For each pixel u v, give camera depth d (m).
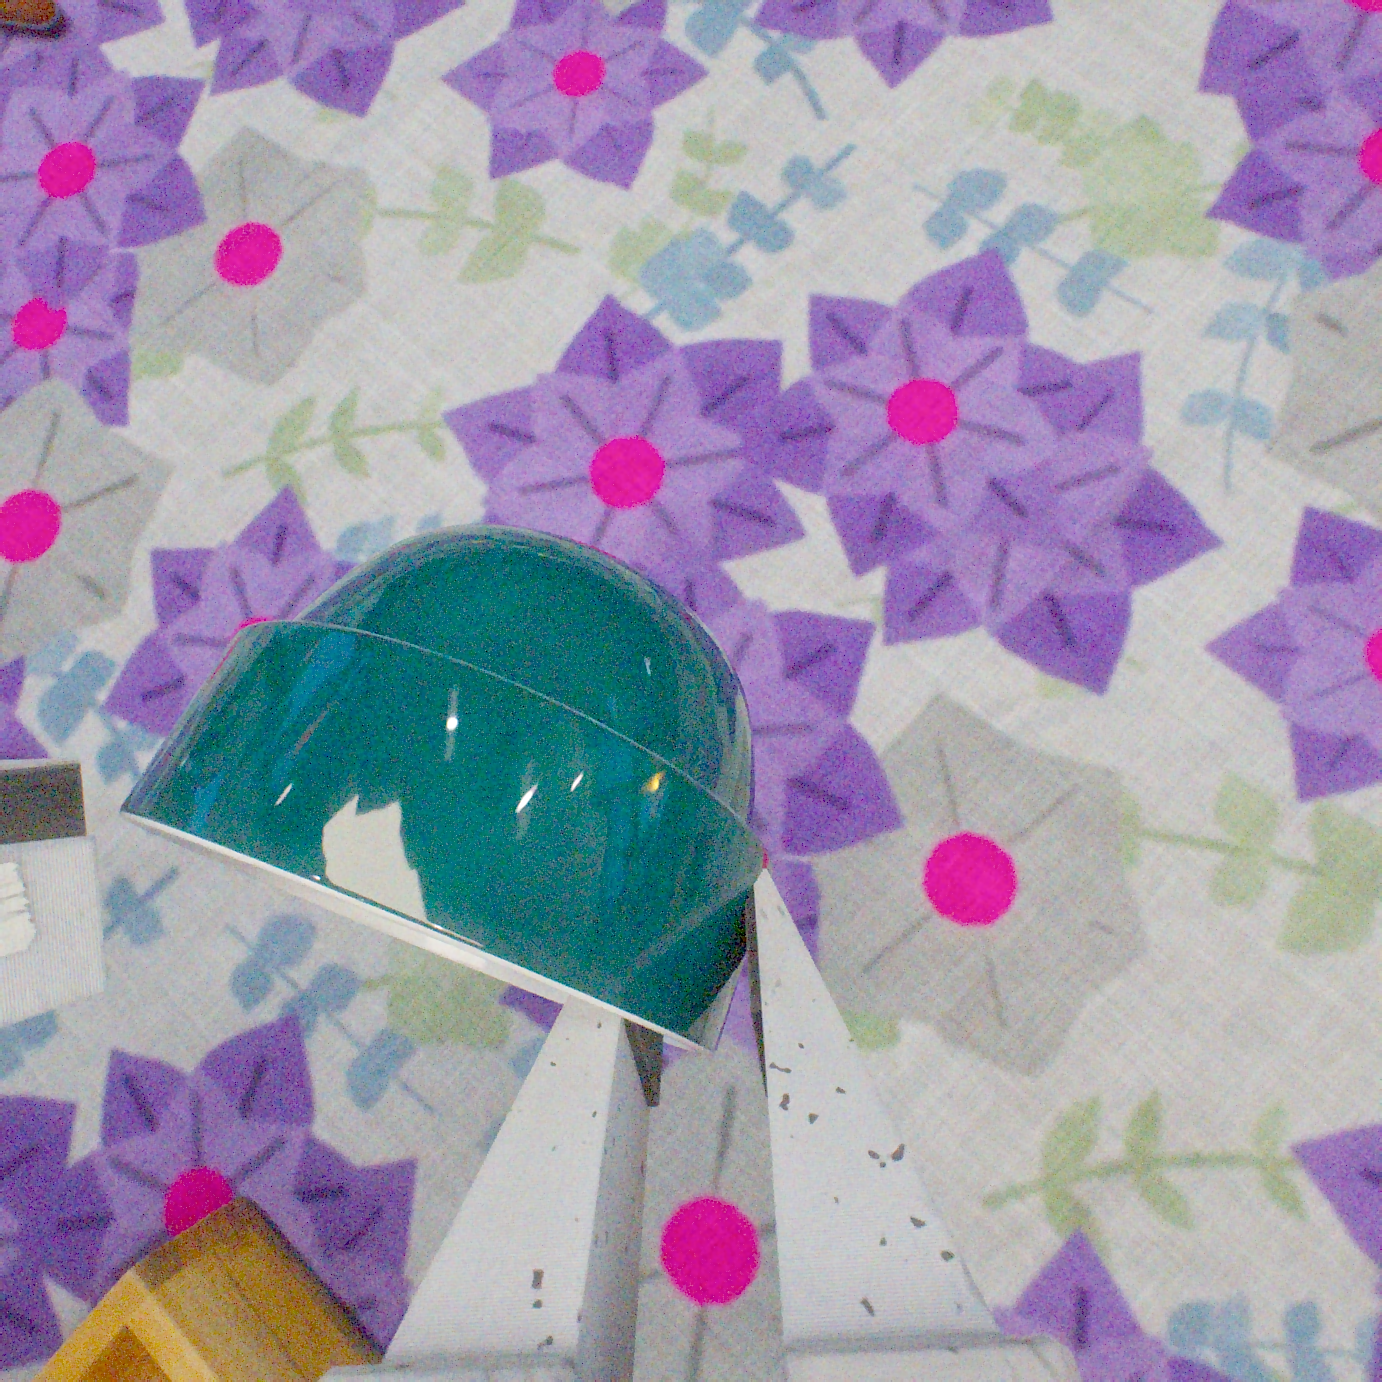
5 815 0.155
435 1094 0.270
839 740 0.274
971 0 0.314
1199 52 0.300
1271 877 0.252
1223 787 0.258
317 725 0.118
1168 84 0.299
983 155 0.303
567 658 0.133
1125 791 0.261
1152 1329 0.236
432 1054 0.273
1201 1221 0.239
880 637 0.278
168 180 0.345
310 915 0.285
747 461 0.294
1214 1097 0.244
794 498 0.290
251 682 0.127
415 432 0.312
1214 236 0.288
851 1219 0.091
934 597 0.278
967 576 0.278
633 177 0.319
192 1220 0.273
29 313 0.342
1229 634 0.265
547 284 0.315
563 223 0.319
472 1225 0.098
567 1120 0.109
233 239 0.336
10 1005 0.105
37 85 0.361
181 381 0.328
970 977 0.257
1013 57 0.308
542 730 0.120
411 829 0.112
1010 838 0.263
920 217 0.302
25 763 0.157
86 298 0.340
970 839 0.264
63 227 0.347
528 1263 0.093
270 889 0.288
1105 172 0.297
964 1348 0.075
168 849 0.295
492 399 0.310
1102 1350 0.237
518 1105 0.113
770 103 0.317
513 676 0.128
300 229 0.333
